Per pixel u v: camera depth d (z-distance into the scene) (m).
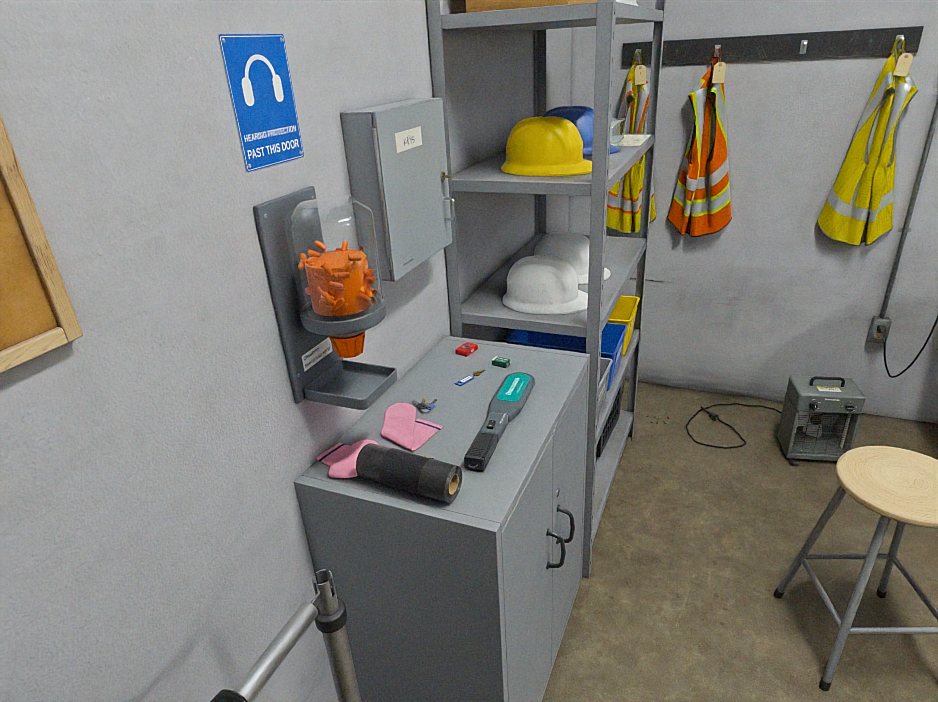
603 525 2.392
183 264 0.950
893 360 2.828
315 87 1.184
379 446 1.253
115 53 0.807
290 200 1.141
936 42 2.292
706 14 2.527
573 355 1.724
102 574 0.888
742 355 3.087
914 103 2.395
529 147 1.681
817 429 2.586
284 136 1.119
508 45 2.069
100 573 0.885
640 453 2.792
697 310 3.075
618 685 1.798
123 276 0.859
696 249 2.948
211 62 0.951
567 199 3.047
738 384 3.161
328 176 1.257
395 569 1.276
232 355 1.072
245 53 1.009
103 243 0.825
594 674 1.833
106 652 0.912
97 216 0.812
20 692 0.798
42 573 0.805
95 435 0.850
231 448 1.099
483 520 1.144
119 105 0.821
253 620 1.217
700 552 2.241
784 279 2.856
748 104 2.608
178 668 1.048
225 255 1.027
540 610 1.554
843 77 2.444
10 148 0.686
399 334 1.622
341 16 1.229
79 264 0.798
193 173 0.946
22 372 0.750
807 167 2.626
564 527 1.706
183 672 1.060
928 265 2.612
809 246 2.755
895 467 1.666
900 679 1.767
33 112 0.723
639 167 2.777
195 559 1.053
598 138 1.506
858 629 1.683
